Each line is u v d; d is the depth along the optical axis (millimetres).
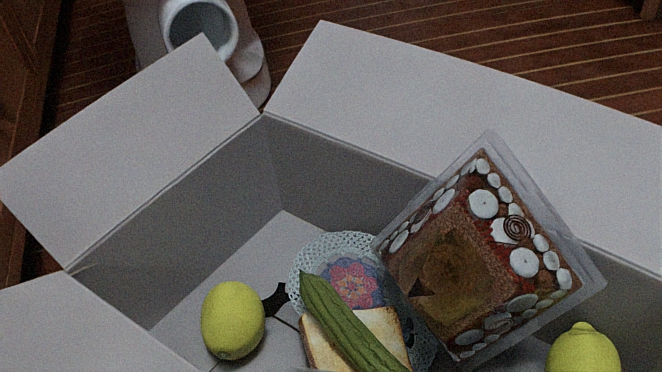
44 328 443
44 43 927
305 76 614
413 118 556
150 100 559
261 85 894
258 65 863
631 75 877
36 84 846
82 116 523
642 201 464
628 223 465
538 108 511
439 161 538
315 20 1062
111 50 1084
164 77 565
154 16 802
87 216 532
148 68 555
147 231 584
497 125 523
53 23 1005
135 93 550
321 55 611
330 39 611
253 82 871
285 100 618
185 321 667
